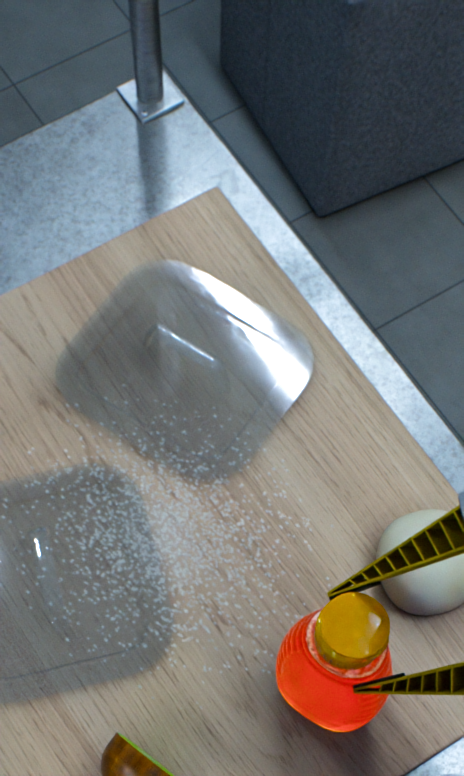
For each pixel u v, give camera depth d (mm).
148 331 724
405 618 668
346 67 1525
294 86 1681
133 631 660
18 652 654
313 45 1561
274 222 775
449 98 1698
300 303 734
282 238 771
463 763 660
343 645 509
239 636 661
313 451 701
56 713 643
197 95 1913
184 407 707
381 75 1572
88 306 728
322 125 1656
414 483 696
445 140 1797
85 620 661
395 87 1612
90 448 696
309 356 722
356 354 744
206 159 790
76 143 790
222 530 682
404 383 739
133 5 717
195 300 732
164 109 797
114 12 1964
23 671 650
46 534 677
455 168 1882
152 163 787
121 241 745
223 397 711
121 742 587
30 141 790
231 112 1904
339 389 715
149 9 719
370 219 1845
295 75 1660
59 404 705
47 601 664
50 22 1952
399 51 1543
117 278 736
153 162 788
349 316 753
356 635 510
